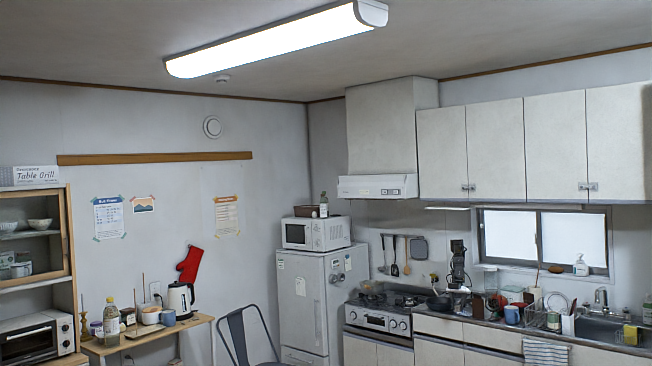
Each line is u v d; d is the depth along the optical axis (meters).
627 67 2.900
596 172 2.714
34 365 2.636
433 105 3.621
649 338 2.820
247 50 2.143
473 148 3.163
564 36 2.535
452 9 1.958
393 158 3.566
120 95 3.288
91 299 3.135
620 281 2.986
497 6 1.955
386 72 3.263
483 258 3.663
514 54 2.913
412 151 3.459
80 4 1.697
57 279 2.701
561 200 2.836
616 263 2.994
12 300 2.809
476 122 3.140
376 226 4.134
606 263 3.100
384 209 4.070
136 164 3.360
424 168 3.404
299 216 4.053
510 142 3.007
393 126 3.550
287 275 3.966
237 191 3.974
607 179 2.682
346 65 2.957
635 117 2.584
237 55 2.201
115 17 1.849
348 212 4.327
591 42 2.717
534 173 2.926
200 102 3.735
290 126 4.415
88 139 3.134
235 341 3.473
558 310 3.049
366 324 3.622
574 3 1.981
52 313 2.797
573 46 2.791
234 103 3.966
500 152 3.051
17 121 2.854
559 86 3.141
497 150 3.062
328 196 4.469
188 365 3.632
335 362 3.845
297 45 2.033
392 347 3.475
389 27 2.167
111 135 3.240
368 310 3.607
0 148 2.792
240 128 4.006
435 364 3.258
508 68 3.333
